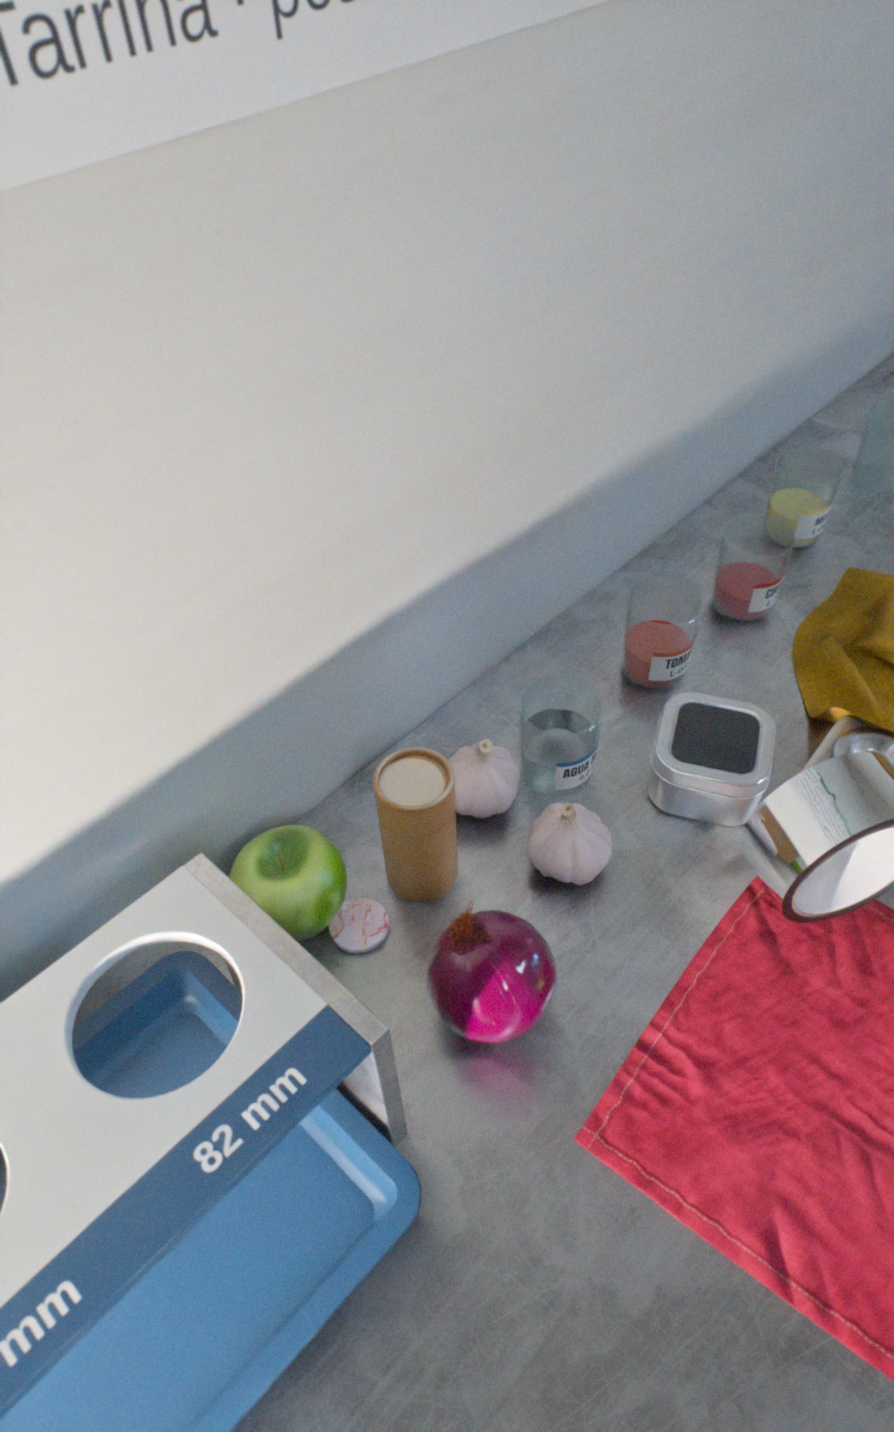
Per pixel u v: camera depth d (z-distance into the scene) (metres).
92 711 0.502
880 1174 0.528
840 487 0.965
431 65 0.455
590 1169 0.534
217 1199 0.397
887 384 1.092
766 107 0.684
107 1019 0.561
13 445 0.397
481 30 0.461
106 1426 0.458
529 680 0.790
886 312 1.067
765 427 0.977
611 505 0.815
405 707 0.733
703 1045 0.579
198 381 0.448
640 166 0.611
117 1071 0.572
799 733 0.746
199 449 0.468
